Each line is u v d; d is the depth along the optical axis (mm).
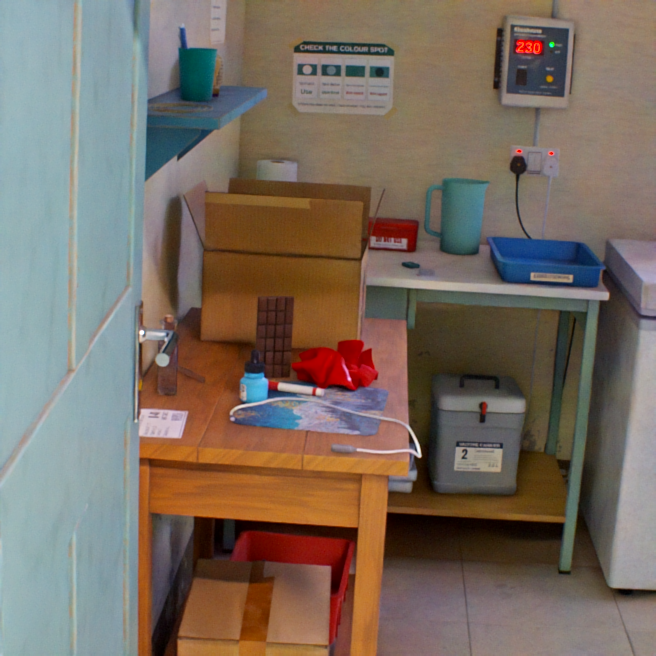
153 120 2186
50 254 1302
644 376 3408
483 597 3549
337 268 2813
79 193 1399
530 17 3856
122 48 1691
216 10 3346
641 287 3379
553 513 3697
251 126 4074
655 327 3375
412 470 3795
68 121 1354
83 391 1491
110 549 1817
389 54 4000
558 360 4118
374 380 2649
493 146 4048
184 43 2493
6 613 1128
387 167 4081
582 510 4087
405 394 2565
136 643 2090
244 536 3145
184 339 2882
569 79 3889
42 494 1275
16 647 1173
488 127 4036
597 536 3781
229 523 3732
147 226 2597
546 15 3949
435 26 3975
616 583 3543
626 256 3692
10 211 1116
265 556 3175
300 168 4096
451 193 3870
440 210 4102
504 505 3742
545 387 4212
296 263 2819
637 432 3443
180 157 2893
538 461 4122
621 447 3513
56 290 1343
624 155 4032
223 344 2859
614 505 3552
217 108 2355
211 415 2378
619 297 3679
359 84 4026
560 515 3684
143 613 2314
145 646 2329
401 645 3257
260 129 4075
